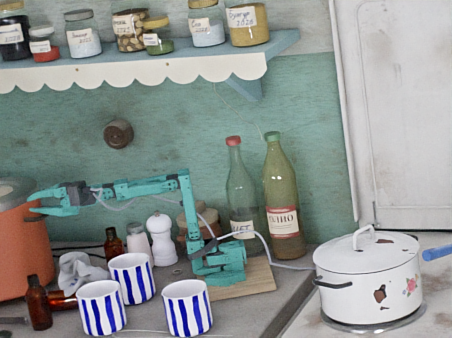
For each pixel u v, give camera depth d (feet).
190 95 8.539
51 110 9.090
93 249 9.149
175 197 8.902
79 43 8.128
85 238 9.389
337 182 8.295
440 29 7.490
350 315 6.700
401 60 7.659
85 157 9.114
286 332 6.862
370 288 6.605
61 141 9.154
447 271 7.350
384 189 7.994
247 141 8.478
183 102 8.584
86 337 7.556
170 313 7.265
